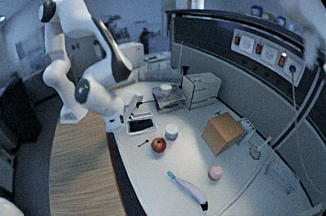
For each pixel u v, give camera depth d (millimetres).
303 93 237
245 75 541
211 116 677
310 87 191
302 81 229
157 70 945
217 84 649
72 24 245
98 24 271
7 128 970
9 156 836
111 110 364
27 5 821
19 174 835
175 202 348
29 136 1261
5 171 555
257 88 493
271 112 442
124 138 573
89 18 258
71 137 550
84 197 329
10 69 1473
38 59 2022
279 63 315
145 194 374
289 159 334
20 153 1138
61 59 458
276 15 1190
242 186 351
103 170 431
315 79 152
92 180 391
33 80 1881
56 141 519
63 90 507
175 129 544
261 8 1350
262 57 392
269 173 351
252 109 560
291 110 321
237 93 634
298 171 255
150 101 723
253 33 386
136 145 544
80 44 2625
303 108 248
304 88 226
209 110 718
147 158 493
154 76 960
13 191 529
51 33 313
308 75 188
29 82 1822
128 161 481
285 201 202
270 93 424
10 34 920
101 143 534
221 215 280
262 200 271
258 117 531
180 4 720
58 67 418
